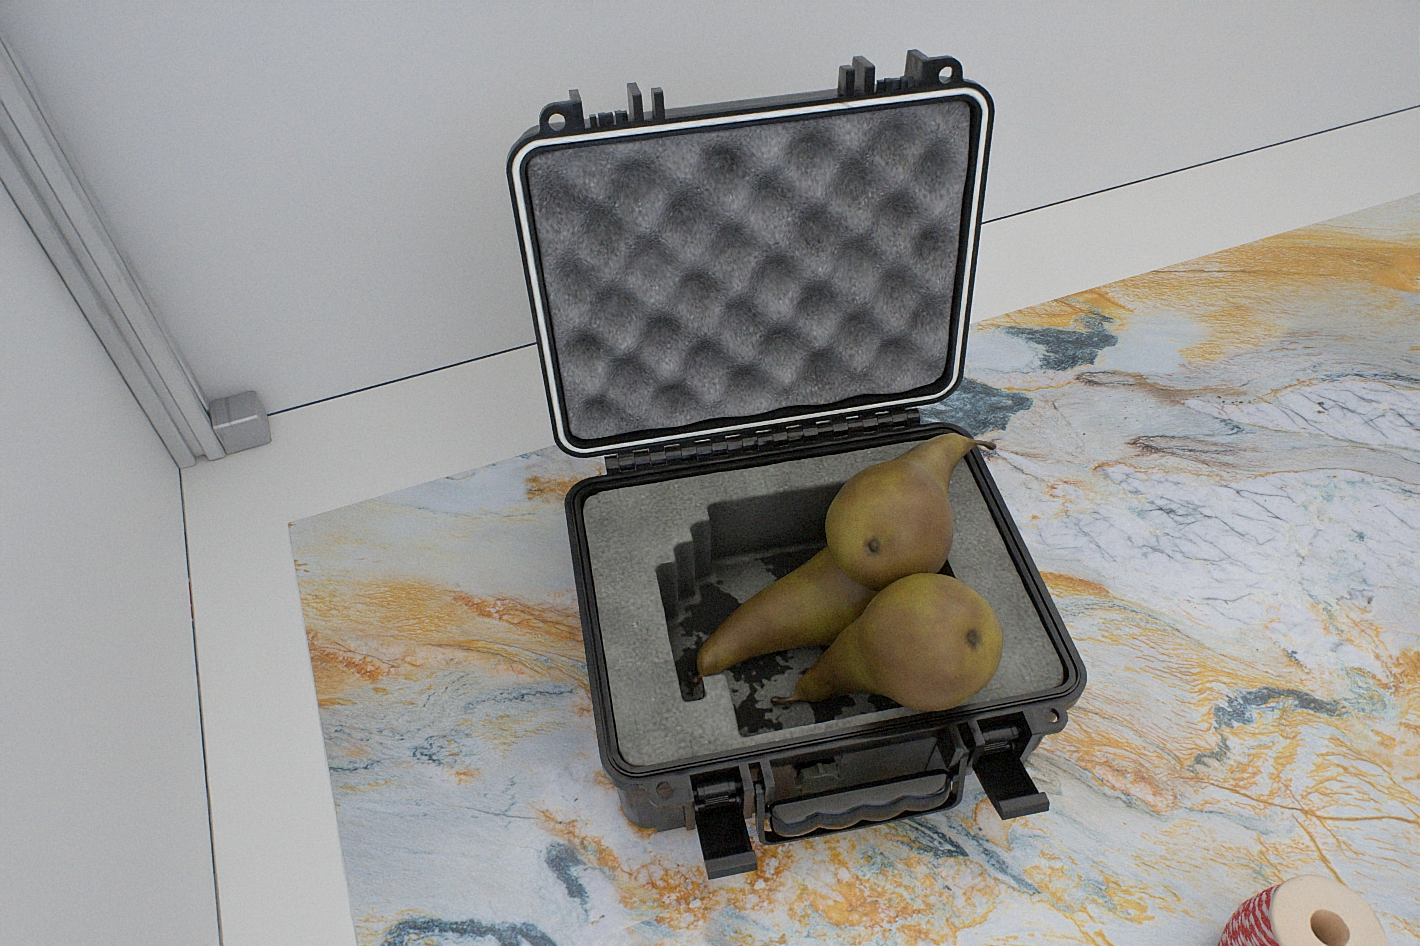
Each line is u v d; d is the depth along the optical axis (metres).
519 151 0.470
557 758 0.551
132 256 0.600
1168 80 0.800
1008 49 0.723
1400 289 0.777
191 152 0.570
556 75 0.615
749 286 0.537
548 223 0.497
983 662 0.451
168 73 0.537
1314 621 0.596
